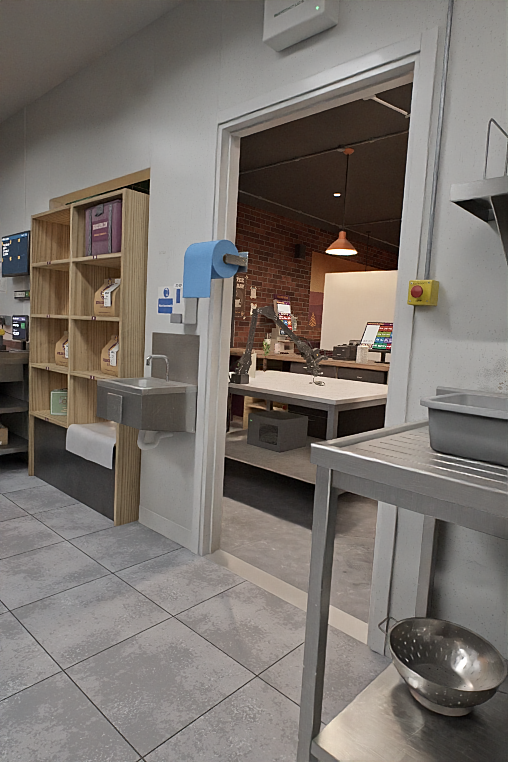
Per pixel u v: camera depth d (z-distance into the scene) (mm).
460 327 1539
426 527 1583
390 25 1663
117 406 2282
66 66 3073
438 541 1612
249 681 1592
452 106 1532
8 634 1760
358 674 1651
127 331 2659
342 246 4557
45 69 3124
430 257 1583
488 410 1019
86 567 2270
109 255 2689
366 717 1211
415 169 1608
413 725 1194
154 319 2654
